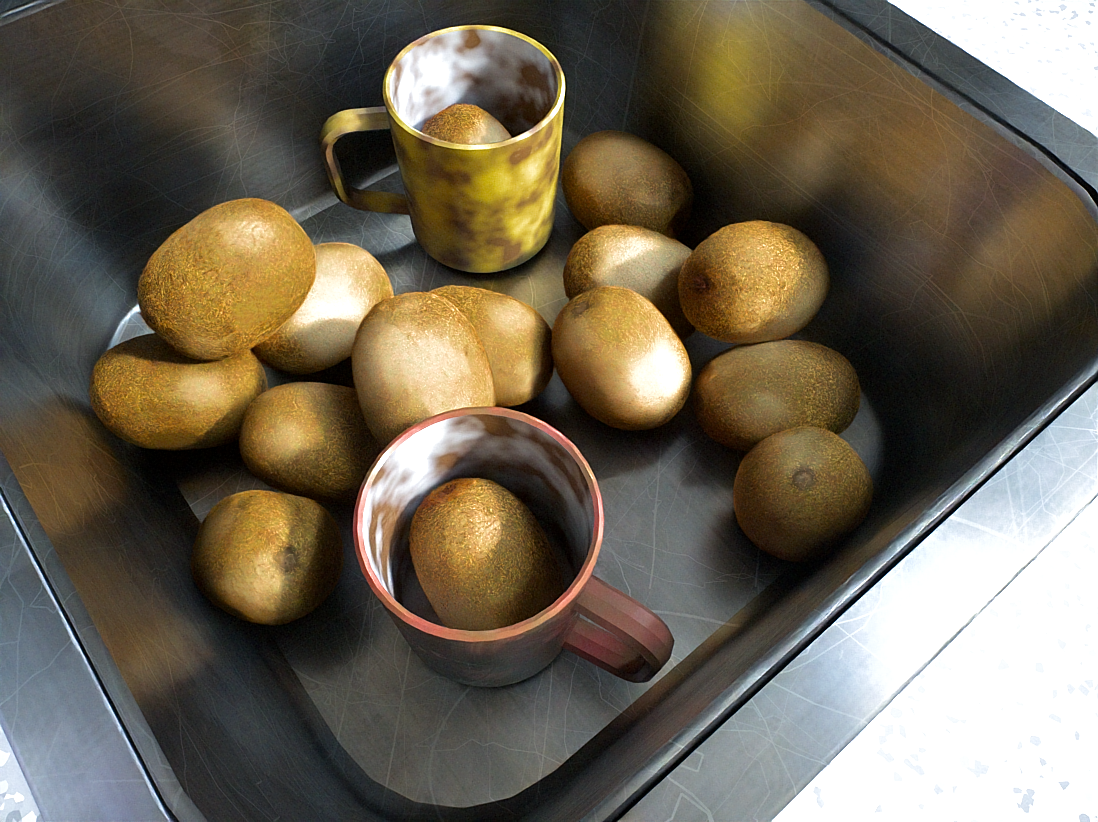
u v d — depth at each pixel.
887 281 0.337
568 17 0.406
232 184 0.390
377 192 0.401
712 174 0.386
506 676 0.293
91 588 0.202
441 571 0.281
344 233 0.419
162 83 0.338
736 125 0.359
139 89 0.333
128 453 0.340
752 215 0.379
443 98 0.394
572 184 0.396
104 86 0.324
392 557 0.301
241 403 0.332
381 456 0.263
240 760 0.216
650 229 0.384
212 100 0.356
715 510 0.349
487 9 0.409
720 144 0.373
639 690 0.313
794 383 0.323
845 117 0.314
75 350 0.355
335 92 0.392
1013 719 0.182
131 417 0.322
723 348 0.389
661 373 0.326
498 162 0.340
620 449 0.362
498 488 0.292
